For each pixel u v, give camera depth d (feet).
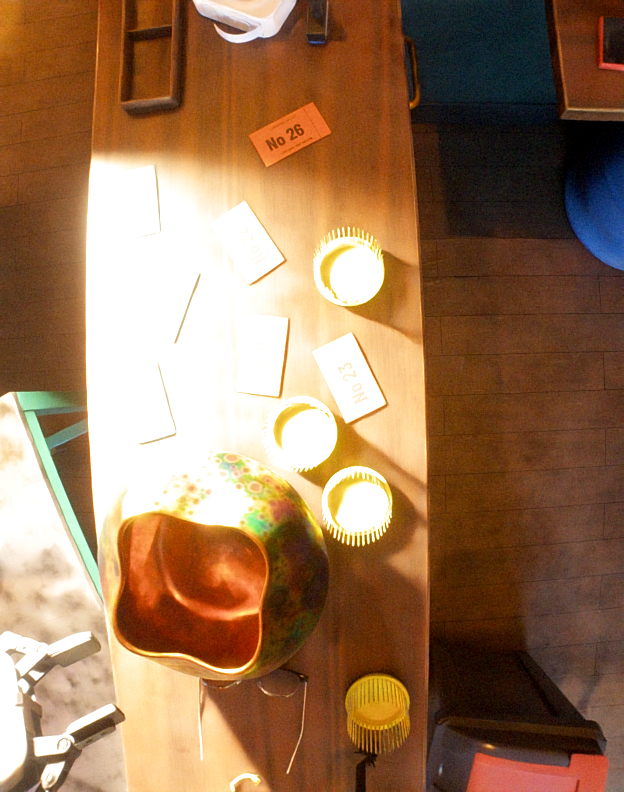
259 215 1.912
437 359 4.846
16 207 5.156
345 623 1.905
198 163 1.928
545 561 4.785
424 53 3.667
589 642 4.754
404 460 1.883
